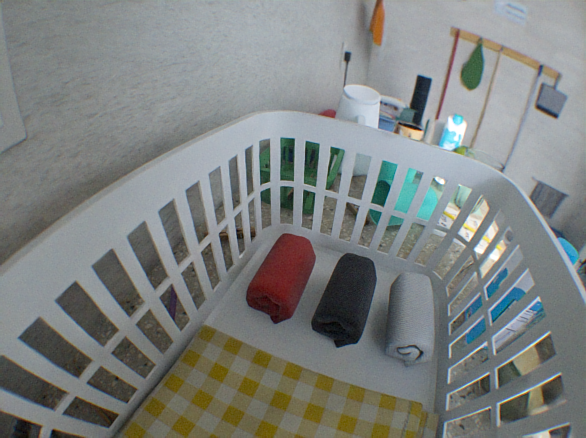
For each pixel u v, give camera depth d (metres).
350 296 0.223
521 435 0.079
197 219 0.370
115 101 0.181
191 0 0.201
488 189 0.228
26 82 0.099
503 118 1.512
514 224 0.183
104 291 0.129
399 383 0.206
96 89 0.157
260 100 0.432
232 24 0.280
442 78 1.573
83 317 0.202
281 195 0.448
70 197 0.168
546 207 1.617
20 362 0.073
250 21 0.311
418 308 0.215
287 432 0.152
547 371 0.088
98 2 0.118
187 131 0.289
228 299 0.272
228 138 0.224
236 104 0.367
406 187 0.375
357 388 0.179
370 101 0.448
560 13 0.829
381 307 0.279
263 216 0.401
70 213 0.107
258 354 0.199
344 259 0.265
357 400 0.171
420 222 0.283
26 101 0.105
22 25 0.077
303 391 0.177
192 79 0.262
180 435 0.138
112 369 0.135
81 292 0.197
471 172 0.235
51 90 0.120
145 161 0.242
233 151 0.237
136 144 0.223
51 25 0.096
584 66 0.930
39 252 0.087
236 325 0.248
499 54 1.241
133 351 0.208
